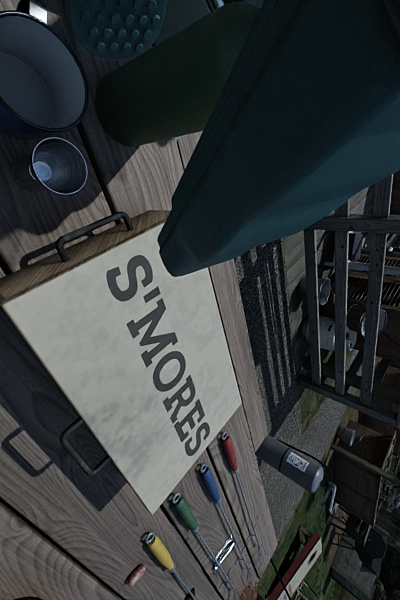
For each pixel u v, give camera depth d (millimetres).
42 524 424
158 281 366
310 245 2164
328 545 6568
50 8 308
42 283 270
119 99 325
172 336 404
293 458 2271
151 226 351
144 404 391
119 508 531
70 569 478
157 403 409
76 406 318
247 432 845
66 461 432
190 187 51
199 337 447
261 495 1023
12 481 379
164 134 335
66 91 302
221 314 1149
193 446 494
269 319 2365
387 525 8423
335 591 9089
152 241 347
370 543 6144
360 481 5021
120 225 403
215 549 848
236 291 1192
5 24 242
